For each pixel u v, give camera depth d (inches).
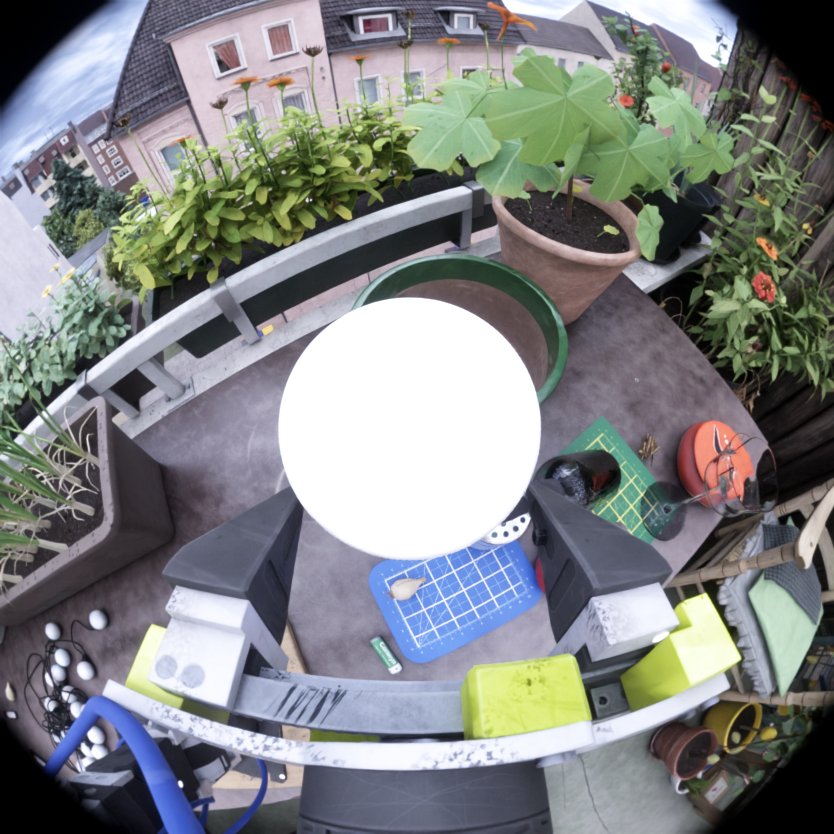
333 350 4.26
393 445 4.13
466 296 18.13
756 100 13.13
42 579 8.69
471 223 25.17
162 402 22.37
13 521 9.26
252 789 9.34
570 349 19.75
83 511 11.02
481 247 27.65
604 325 20.55
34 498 10.43
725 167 7.90
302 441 4.19
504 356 4.15
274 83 12.47
